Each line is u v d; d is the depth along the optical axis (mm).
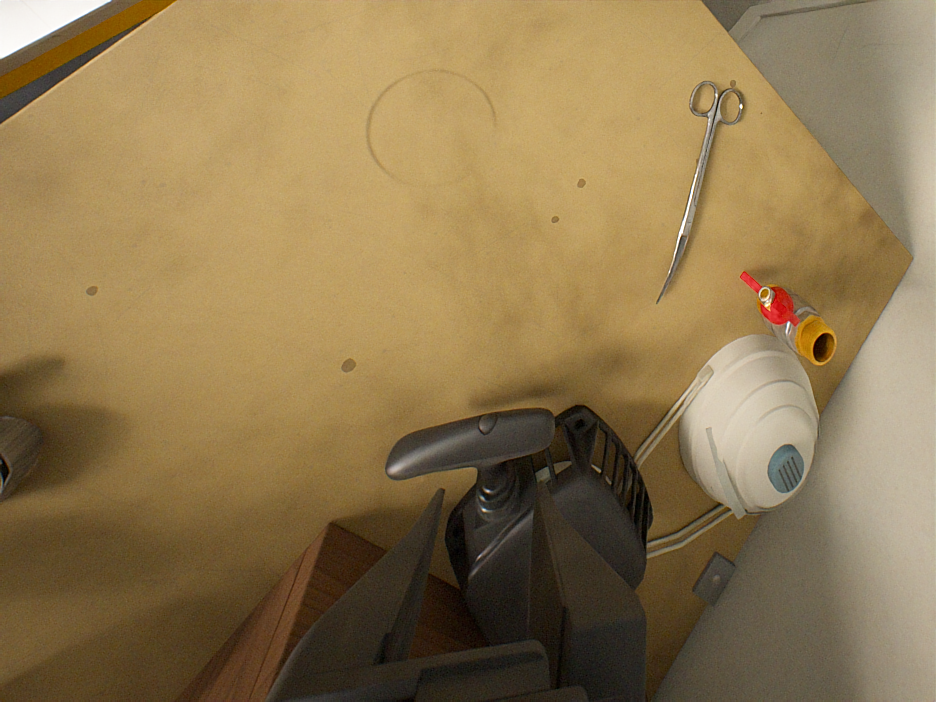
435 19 249
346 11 233
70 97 194
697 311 312
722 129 321
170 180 207
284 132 223
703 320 314
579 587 114
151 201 204
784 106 342
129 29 520
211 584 212
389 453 219
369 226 237
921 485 287
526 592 226
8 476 177
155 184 205
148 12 277
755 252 331
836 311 361
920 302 370
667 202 304
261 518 219
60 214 193
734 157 324
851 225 367
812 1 956
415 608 127
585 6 282
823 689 253
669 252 304
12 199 188
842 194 364
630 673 101
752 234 330
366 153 236
